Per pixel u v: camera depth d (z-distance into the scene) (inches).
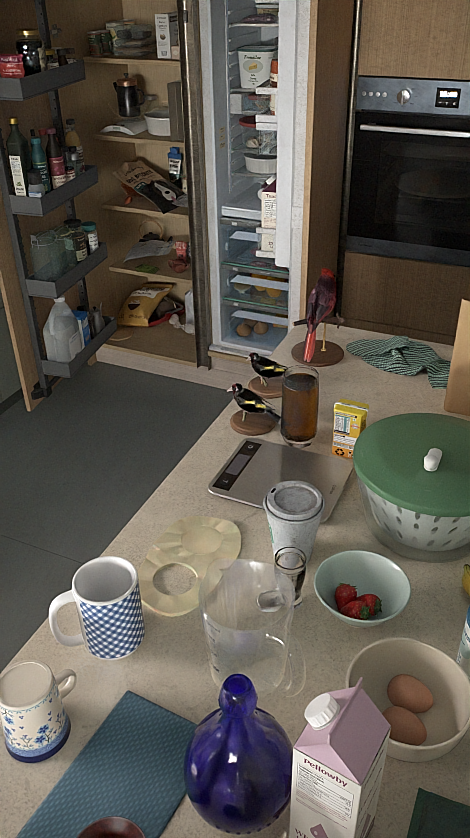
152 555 44.36
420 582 42.40
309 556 43.51
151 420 122.44
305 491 42.50
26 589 90.74
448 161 108.77
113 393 130.06
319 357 64.96
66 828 30.85
